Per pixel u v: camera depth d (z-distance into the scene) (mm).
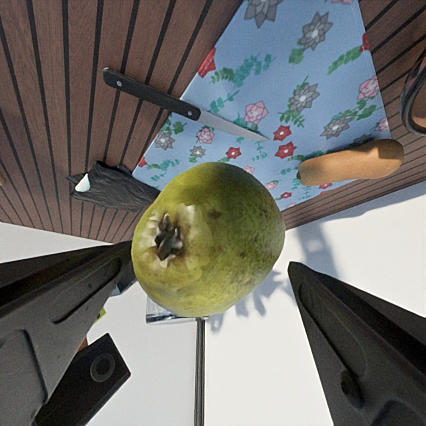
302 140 268
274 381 478
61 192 407
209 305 54
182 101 216
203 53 182
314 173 277
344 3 149
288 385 447
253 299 609
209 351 717
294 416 419
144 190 378
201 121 239
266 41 171
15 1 154
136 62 190
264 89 208
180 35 171
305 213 474
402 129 254
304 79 198
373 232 393
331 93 210
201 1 152
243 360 575
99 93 218
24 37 174
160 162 313
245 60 184
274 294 549
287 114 233
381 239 379
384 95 215
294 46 174
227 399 584
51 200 438
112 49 181
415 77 154
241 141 272
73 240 649
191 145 280
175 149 287
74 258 58
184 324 761
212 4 153
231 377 595
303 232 528
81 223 555
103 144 286
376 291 363
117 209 473
